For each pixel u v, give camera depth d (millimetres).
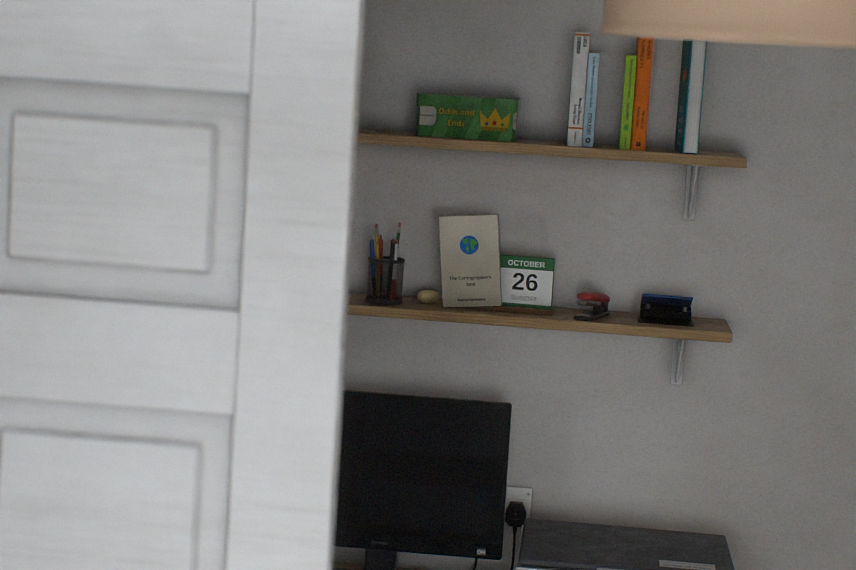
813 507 4370
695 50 4069
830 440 4351
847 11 1923
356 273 4408
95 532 2083
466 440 4206
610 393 4384
